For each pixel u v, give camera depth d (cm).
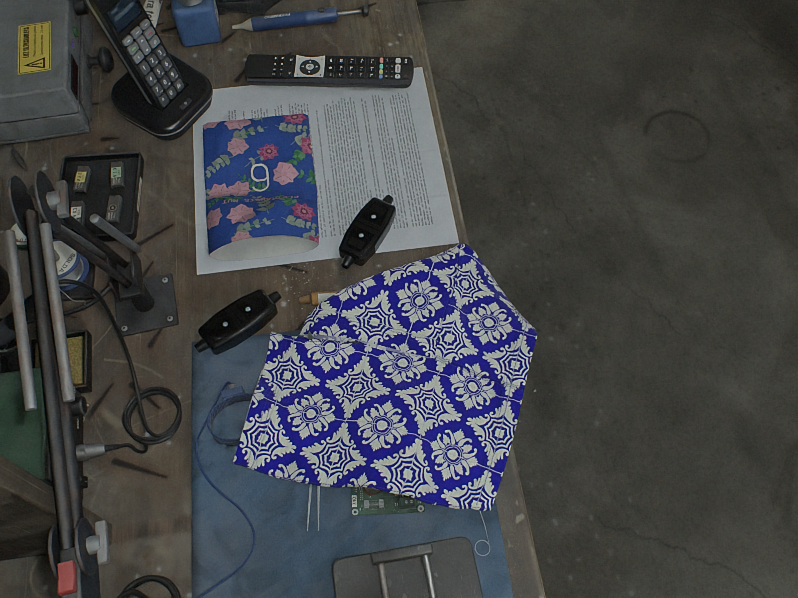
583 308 184.5
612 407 173.0
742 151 206.0
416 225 94.6
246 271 91.7
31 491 60.4
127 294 82.9
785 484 165.0
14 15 99.1
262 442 80.3
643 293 186.3
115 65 106.9
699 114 211.8
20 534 68.4
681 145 206.9
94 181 97.0
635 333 181.4
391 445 78.2
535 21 228.3
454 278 88.2
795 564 157.5
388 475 76.6
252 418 80.4
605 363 177.9
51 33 97.6
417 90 104.6
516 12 230.0
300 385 84.4
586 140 207.8
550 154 205.7
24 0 100.3
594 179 201.9
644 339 180.7
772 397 174.0
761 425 171.0
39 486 61.9
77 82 98.2
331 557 76.5
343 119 102.3
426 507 78.7
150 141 100.8
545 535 160.2
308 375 84.7
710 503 163.2
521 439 169.7
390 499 78.8
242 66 106.7
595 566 157.4
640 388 175.1
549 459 167.6
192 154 99.8
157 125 97.8
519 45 223.8
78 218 93.4
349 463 78.5
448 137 208.4
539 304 185.0
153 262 92.3
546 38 225.1
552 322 182.8
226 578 75.3
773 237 193.5
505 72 219.1
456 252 90.4
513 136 208.5
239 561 76.3
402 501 77.6
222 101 103.7
